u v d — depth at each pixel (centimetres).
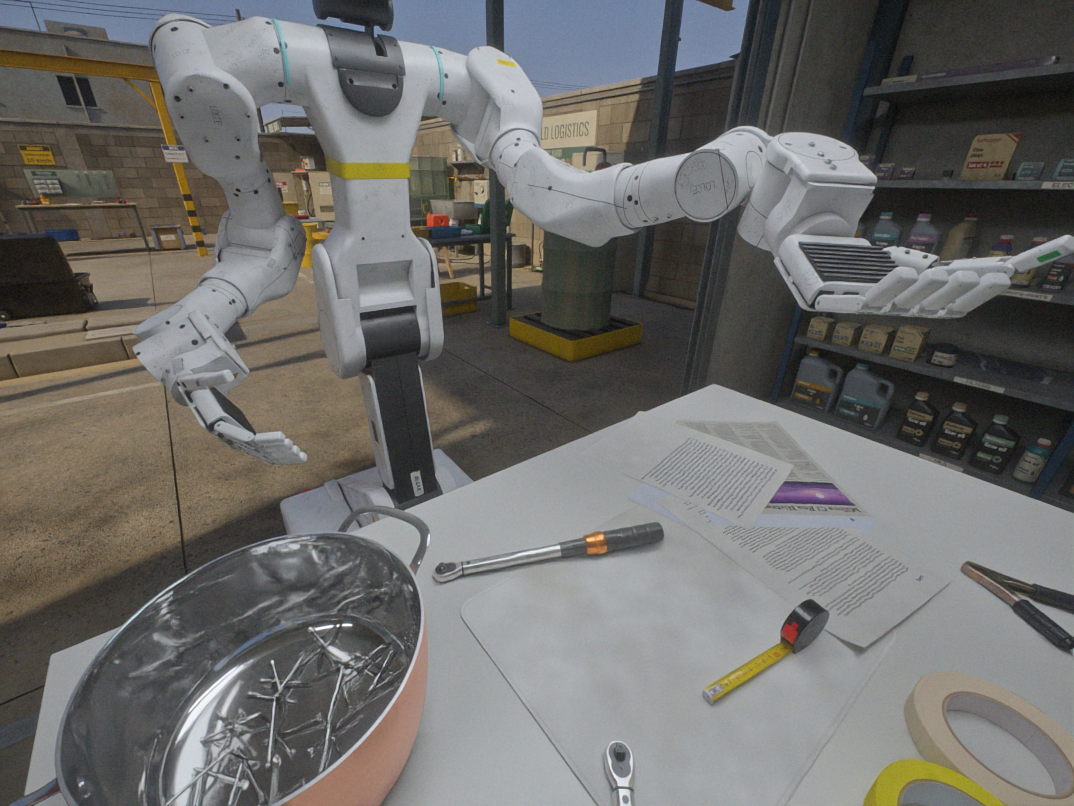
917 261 39.5
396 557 44.0
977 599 54.7
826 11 184.6
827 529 65.4
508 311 467.6
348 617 50.4
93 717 33.5
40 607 142.9
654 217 57.5
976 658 47.9
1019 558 60.8
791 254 41.0
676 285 520.7
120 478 204.3
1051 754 38.6
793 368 275.2
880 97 192.0
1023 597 55.0
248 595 46.7
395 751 33.4
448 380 306.2
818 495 72.4
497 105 75.7
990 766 39.1
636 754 39.5
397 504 102.6
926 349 216.3
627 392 290.5
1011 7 180.4
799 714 42.5
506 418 257.9
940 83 169.9
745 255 213.0
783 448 85.2
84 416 257.1
